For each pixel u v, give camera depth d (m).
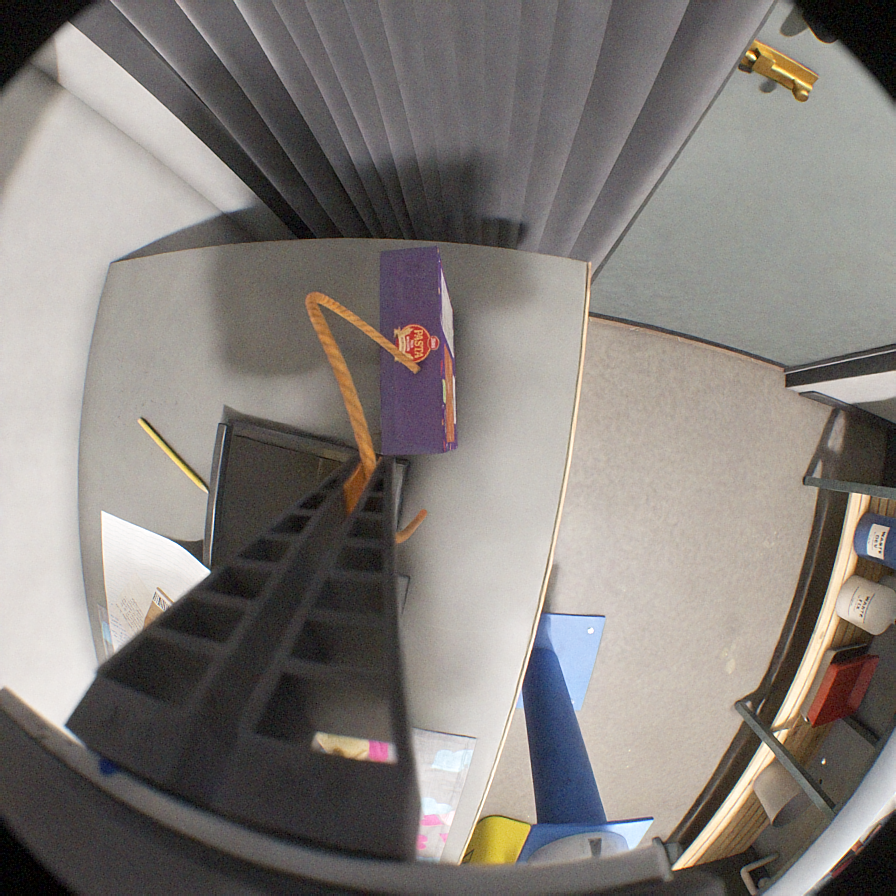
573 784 0.611
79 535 0.416
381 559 0.086
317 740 0.384
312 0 0.141
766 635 1.154
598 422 1.204
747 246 0.540
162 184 0.435
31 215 0.235
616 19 0.142
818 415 1.098
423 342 0.222
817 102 0.177
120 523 0.401
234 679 0.052
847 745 0.787
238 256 0.369
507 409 0.347
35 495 0.336
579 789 0.594
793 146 0.265
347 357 0.360
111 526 0.404
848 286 0.483
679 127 0.228
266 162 0.365
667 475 1.185
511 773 1.287
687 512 1.182
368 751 0.374
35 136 0.182
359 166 0.381
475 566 0.356
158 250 0.484
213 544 0.359
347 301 0.358
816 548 1.117
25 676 0.279
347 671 0.052
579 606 1.234
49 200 0.252
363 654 0.066
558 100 0.238
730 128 0.297
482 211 0.465
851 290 0.488
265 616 0.065
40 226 0.256
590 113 0.254
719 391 1.150
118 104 0.252
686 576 1.189
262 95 0.248
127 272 0.388
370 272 0.354
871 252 0.352
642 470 1.194
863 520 0.842
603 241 0.472
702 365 1.154
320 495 0.108
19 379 0.291
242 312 0.370
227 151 0.377
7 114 0.124
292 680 0.052
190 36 0.153
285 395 0.368
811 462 1.110
